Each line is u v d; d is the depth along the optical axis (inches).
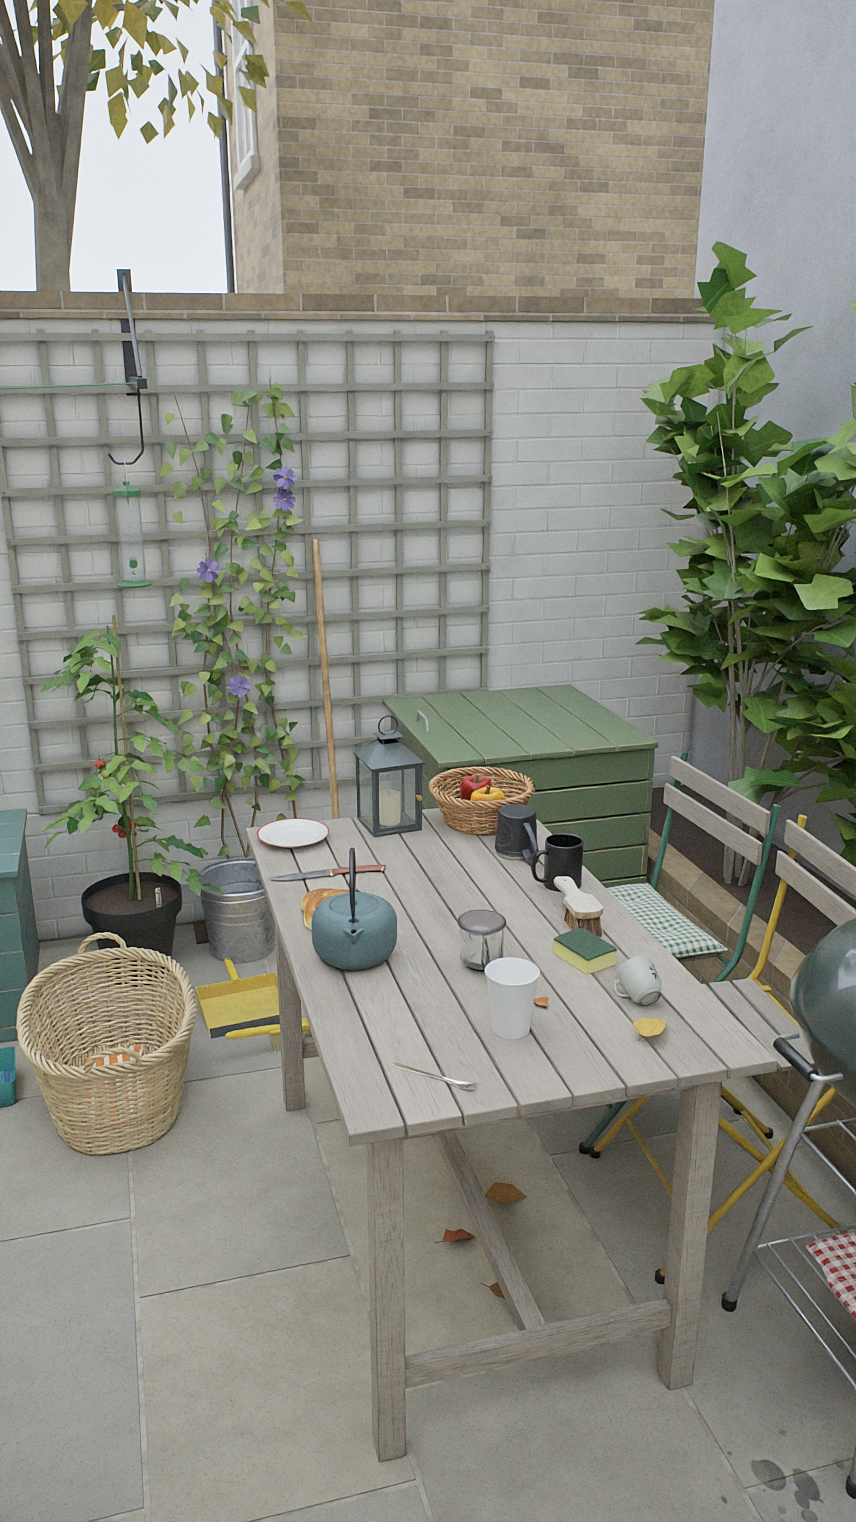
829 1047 70.41
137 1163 105.76
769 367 118.82
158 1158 106.41
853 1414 80.01
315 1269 93.19
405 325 134.75
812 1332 79.10
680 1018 75.47
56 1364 84.42
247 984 134.58
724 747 154.39
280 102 276.99
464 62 284.88
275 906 91.56
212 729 144.17
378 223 291.50
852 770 113.53
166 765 127.27
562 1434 78.65
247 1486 75.09
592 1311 88.91
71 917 147.17
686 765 113.08
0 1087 112.91
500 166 294.88
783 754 140.66
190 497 134.53
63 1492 74.77
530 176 297.60
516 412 141.53
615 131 299.61
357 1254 94.76
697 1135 74.77
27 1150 107.61
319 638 139.19
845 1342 77.81
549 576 149.58
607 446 146.03
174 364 129.46
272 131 286.00
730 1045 72.44
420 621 146.88
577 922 86.17
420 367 136.74
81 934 148.26
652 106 300.07
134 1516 73.16
